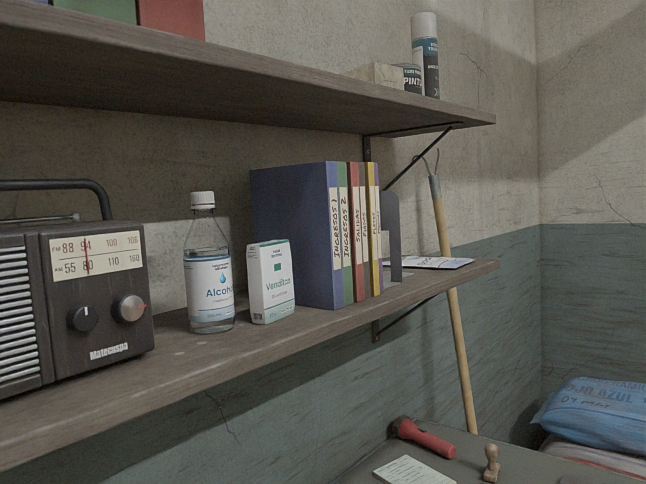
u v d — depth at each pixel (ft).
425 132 3.702
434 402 4.664
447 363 4.863
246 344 1.779
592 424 5.405
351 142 3.567
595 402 5.571
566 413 5.610
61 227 1.451
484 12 5.462
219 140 2.649
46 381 1.384
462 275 3.011
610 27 6.299
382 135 3.608
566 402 5.692
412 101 2.504
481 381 5.560
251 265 2.035
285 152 3.043
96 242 1.501
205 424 2.608
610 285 6.655
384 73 2.477
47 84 1.636
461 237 5.058
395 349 4.091
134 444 2.290
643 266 6.367
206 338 1.886
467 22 5.107
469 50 5.152
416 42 3.299
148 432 2.347
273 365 2.995
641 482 3.133
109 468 2.195
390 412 4.051
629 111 6.274
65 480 2.043
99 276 1.512
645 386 5.891
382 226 2.835
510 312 6.261
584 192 6.745
